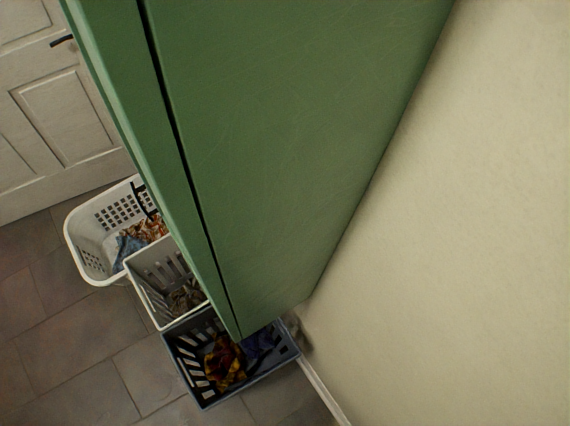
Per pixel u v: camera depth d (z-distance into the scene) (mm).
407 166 368
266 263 464
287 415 1532
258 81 186
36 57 1171
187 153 201
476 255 337
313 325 1102
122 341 1630
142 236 1835
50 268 1754
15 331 1609
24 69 1184
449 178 323
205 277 381
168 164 201
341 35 192
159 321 1243
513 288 309
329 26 181
